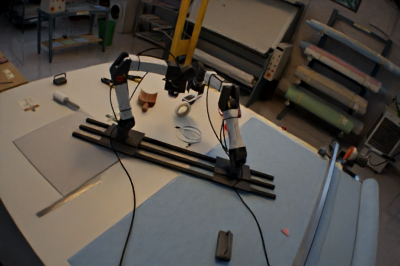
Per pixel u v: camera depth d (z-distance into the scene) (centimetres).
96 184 102.3
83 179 101.9
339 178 157.7
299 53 400.8
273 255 98.0
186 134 149.2
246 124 178.9
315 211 104.3
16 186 87.1
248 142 161.0
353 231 120.5
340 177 159.2
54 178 97.1
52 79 156.5
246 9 379.5
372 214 123.1
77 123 129.0
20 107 124.6
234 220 108.2
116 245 83.7
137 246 86.0
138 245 86.4
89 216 89.4
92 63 376.0
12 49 349.6
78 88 156.4
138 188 107.6
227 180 123.5
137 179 111.5
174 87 126.6
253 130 175.0
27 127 114.7
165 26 481.9
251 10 376.5
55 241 76.6
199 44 477.9
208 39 473.4
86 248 78.9
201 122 164.3
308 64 388.2
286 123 393.8
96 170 108.1
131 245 85.6
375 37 317.9
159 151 127.4
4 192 82.5
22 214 79.1
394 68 281.6
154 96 170.8
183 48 263.3
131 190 105.6
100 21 431.4
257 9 373.2
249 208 115.2
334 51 366.1
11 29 421.0
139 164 119.2
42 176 95.8
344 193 146.1
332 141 378.2
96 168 109.0
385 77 332.5
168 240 91.7
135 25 512.8
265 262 94.4
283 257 98.2
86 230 84.4
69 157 108.9
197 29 255.0
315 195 136.9
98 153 116.6
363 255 99.0
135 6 513.3
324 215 125.3
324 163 167.6
